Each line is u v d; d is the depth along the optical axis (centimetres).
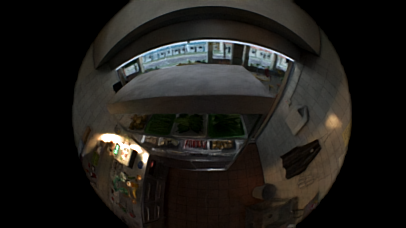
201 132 60.6
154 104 34.2
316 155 33.6
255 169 149.7
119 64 55.4
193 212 85.7
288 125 89.4
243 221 63.3
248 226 43.9
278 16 16.3
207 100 33.4
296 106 74.5
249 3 15.6
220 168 139.1
